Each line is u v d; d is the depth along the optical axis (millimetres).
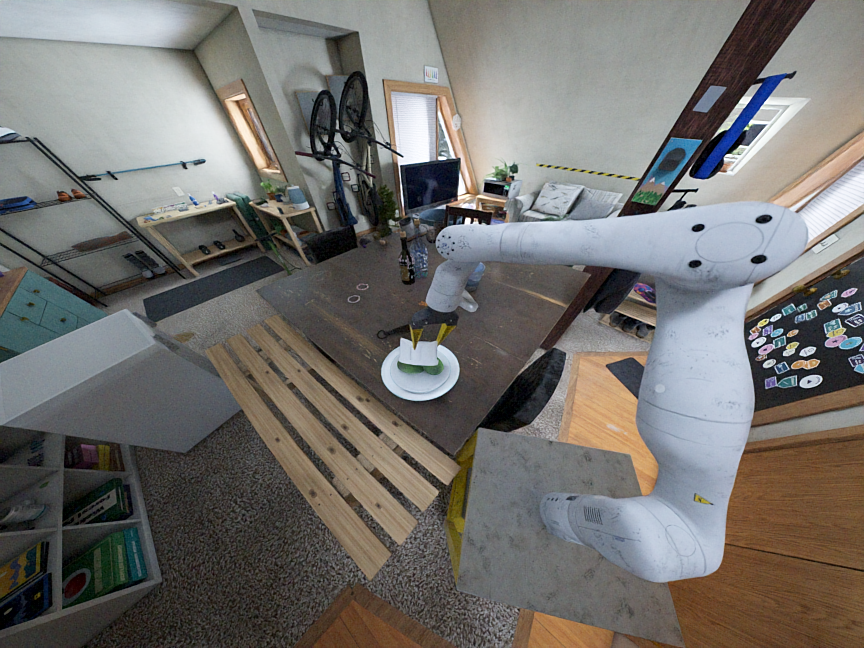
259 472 1270
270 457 1333
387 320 1000
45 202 1955
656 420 232
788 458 746
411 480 783
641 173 2635
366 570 608
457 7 2024
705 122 684
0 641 528
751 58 555
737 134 658
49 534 771
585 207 3073
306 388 1054
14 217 1882
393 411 1564
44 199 1952
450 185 3526
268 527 1084
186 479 1230
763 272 159
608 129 2391
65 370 869
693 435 205
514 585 398
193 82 2194
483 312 1036
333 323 988
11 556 711
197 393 1248
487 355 858
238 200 2798
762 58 545
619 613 365
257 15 1508
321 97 1999
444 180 3380
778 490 709
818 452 682
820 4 1117
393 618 862
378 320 1001
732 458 197
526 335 932
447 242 365
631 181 2797
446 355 800
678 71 1697
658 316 261
